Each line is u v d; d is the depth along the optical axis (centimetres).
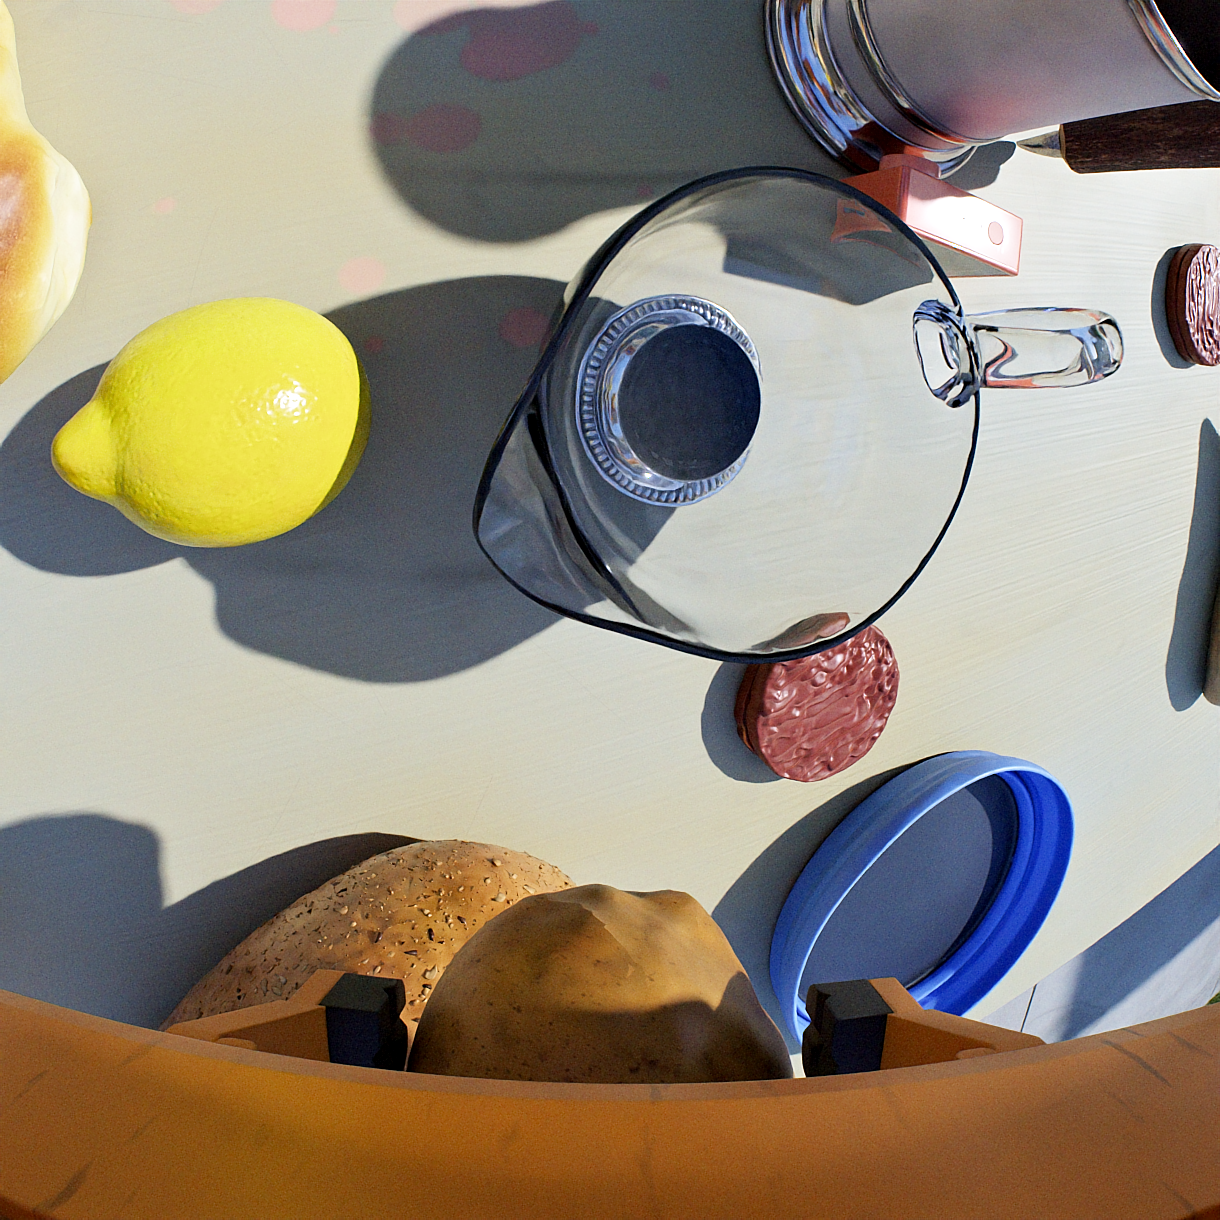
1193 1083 5.6
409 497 23.6
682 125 22.8
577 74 21.3
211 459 15.8
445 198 21.3
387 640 24.7
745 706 29.1
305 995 11.0
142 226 18.7
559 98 21.4
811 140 24.3
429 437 23.3
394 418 22.8
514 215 22.1
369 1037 10.7
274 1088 6.8
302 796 25.2
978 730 35.2
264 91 18.6
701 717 29.4
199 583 22.2
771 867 33.1
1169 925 224.8
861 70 20.9
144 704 22.6
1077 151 23.6
